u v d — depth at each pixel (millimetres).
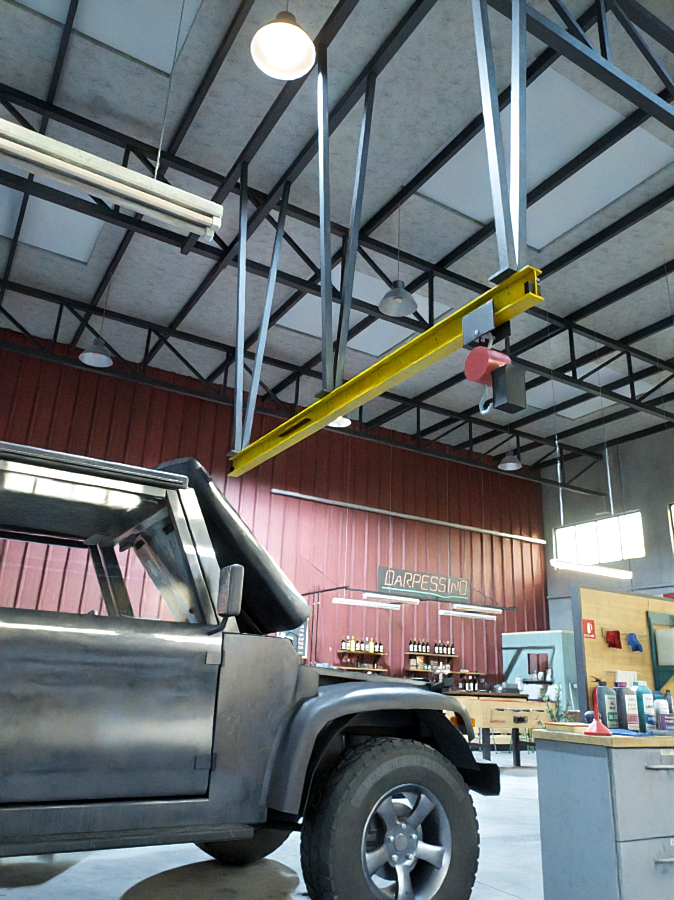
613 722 3424
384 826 2852
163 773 2518
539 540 17565
